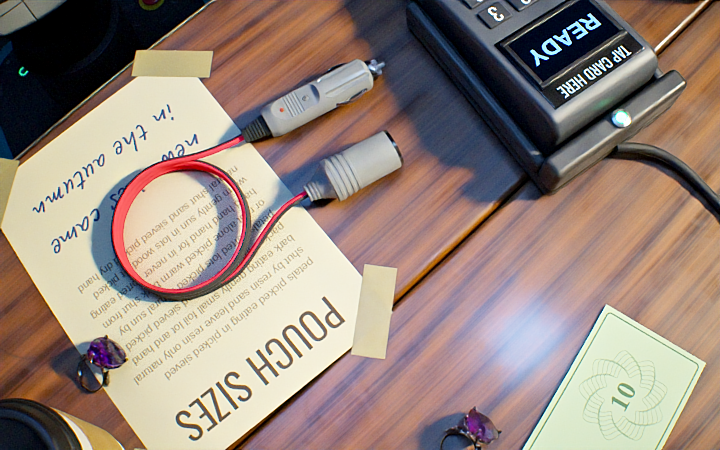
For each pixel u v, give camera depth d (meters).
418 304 0.419
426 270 0.428
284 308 0.413
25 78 1.231
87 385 0.391
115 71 1.040
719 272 0.434
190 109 0.452
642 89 0.449
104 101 0.451
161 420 0.387
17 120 1.203
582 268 0.431
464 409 0.400
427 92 0.465
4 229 0.419
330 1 0.484
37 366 0.392
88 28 0.948
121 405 0.388
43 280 0.410
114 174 0.435
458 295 0.422
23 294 0.406
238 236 0.426
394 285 0.421
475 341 0.413
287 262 0.423
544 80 0.412
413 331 0.413
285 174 0.441
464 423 0.381
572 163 0.410
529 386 0.406
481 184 0.446
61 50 0.939
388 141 0.425
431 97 0.464
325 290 0.418
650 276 0.431
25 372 0.391
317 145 0.449
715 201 0.443
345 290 0.419
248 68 0.464
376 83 0.465
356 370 0.404
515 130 0.430
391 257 0.428
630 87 0.424
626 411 0.401
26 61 0.973
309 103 0.438
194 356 0.401
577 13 0.432
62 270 0.413
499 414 0.400
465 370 0.407
